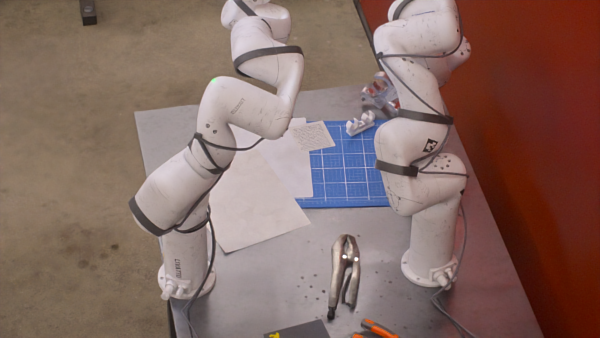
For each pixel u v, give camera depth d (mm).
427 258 3256
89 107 5061
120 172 4828
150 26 5393
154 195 2975
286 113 2896
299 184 3523
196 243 3176
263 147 3616
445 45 3078
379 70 5224
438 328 3206
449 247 3251
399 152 3047
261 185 3518
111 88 5136
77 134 4960
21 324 4348
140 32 5366
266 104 2886
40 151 4897
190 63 5240
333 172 3556
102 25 5394
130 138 4949
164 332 4334
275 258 3352
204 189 2998
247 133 3653
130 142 4934
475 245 3389
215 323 3209
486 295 3277
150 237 4615
